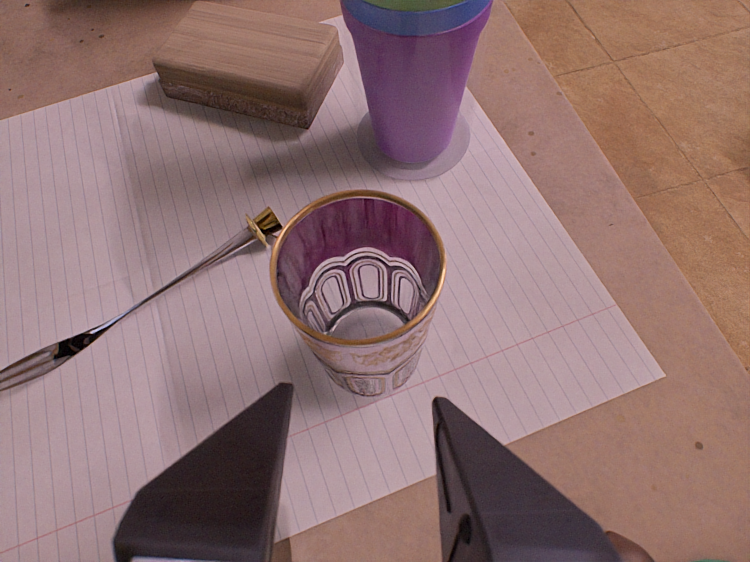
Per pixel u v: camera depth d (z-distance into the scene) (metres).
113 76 0.356
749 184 1.286
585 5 1.631
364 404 0.240
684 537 0.208
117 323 0.264
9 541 0.222
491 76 0.333
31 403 0.250
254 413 0.132
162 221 0.295
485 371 0.243
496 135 0.309
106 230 0.295
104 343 0.262
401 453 0.229
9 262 0.289
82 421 0.244
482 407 0.236
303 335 0.171
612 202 0.283
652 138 1.371
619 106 1.429
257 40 0.317
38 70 0.364
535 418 0.232
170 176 0.310
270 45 0.314
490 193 0.290
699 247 1.214
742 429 0.225
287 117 0.316
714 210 1.257
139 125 0.332
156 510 0.096
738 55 1.490
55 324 0.269
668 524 0.210
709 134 1.365
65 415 0.246
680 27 1.558
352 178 0.301
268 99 0.309
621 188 0.287
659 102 1.427
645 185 1.303
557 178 0.293
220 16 0.330
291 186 0.301
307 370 0.249
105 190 0.308
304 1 0.381
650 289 0.258
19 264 0.288
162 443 0.237
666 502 0.214
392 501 0.221
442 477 0.134
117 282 0.278
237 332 0.260
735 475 0.217
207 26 0.326
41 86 0.356
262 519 0.097
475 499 0.111
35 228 0.299
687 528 0.209
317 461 0.229
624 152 1.355
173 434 0.239
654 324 0.250
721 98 1.420
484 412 0.235
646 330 0.248
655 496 0.215
